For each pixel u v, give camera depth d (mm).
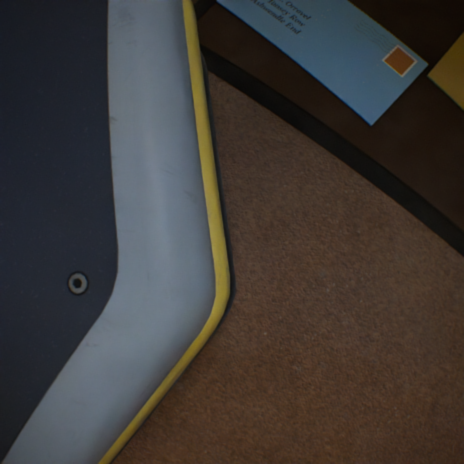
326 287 389
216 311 218
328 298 387
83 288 138
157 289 139
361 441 364
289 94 410
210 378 381
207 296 153
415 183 391
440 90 404
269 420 373
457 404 363
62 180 144
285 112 413
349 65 410
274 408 374
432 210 389
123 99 149
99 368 135
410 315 380
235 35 423
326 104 407
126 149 146
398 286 385
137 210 142
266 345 384
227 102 420
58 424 133
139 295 138
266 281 392
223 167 410
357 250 392
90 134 146
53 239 141
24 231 142
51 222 142
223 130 416
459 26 416
